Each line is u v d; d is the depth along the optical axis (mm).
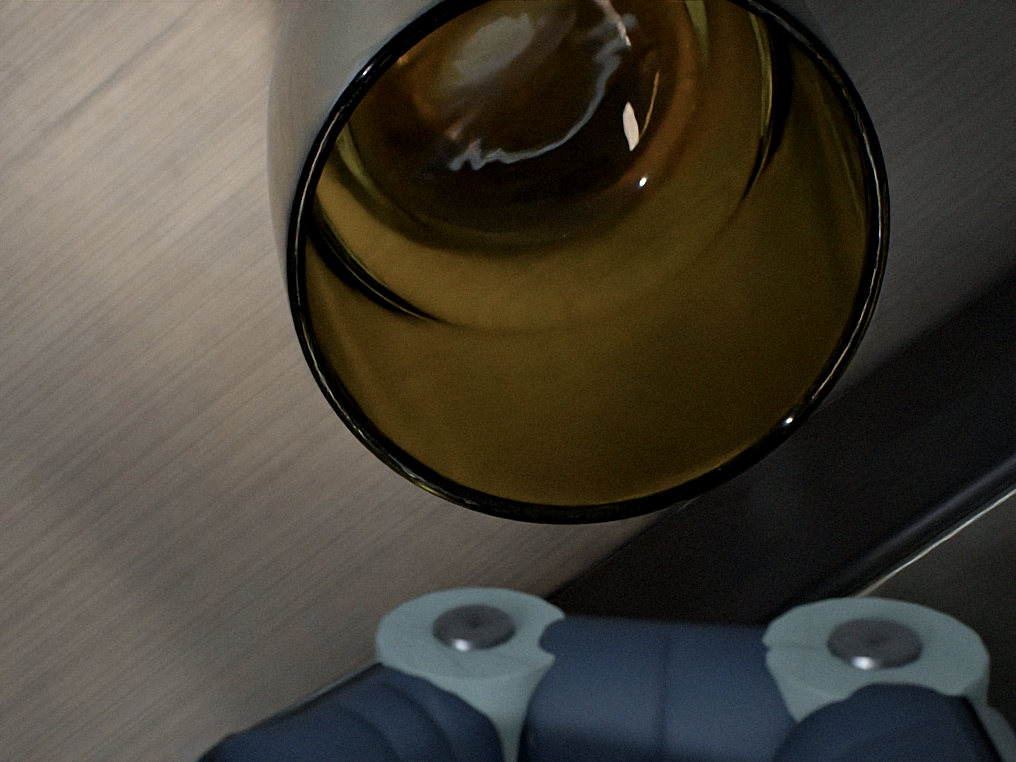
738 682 122
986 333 361
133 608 393
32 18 337
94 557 387
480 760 123
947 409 354
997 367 353
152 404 373
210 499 383
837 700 119
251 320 366
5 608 391
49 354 366
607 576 388
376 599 396
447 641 126
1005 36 349
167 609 394
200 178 352
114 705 404
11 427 373
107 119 346
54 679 400
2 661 397
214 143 349
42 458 376
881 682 120
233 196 354
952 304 373
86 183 351
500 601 131
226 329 366
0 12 336
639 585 379
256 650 400
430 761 120
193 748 410
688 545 378
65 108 345
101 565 388
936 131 357
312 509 385
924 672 121
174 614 395
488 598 132
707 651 124
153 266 360
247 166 352
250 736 120
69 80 343
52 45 340
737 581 360
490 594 132
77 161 349
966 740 114
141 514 383
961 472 340
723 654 124
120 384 370
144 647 398
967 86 353
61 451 376
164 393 372
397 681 124
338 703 122
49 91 343
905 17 347
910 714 116
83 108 345
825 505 358
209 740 409
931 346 370
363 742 119
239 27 340
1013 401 343
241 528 386
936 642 124
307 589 394
